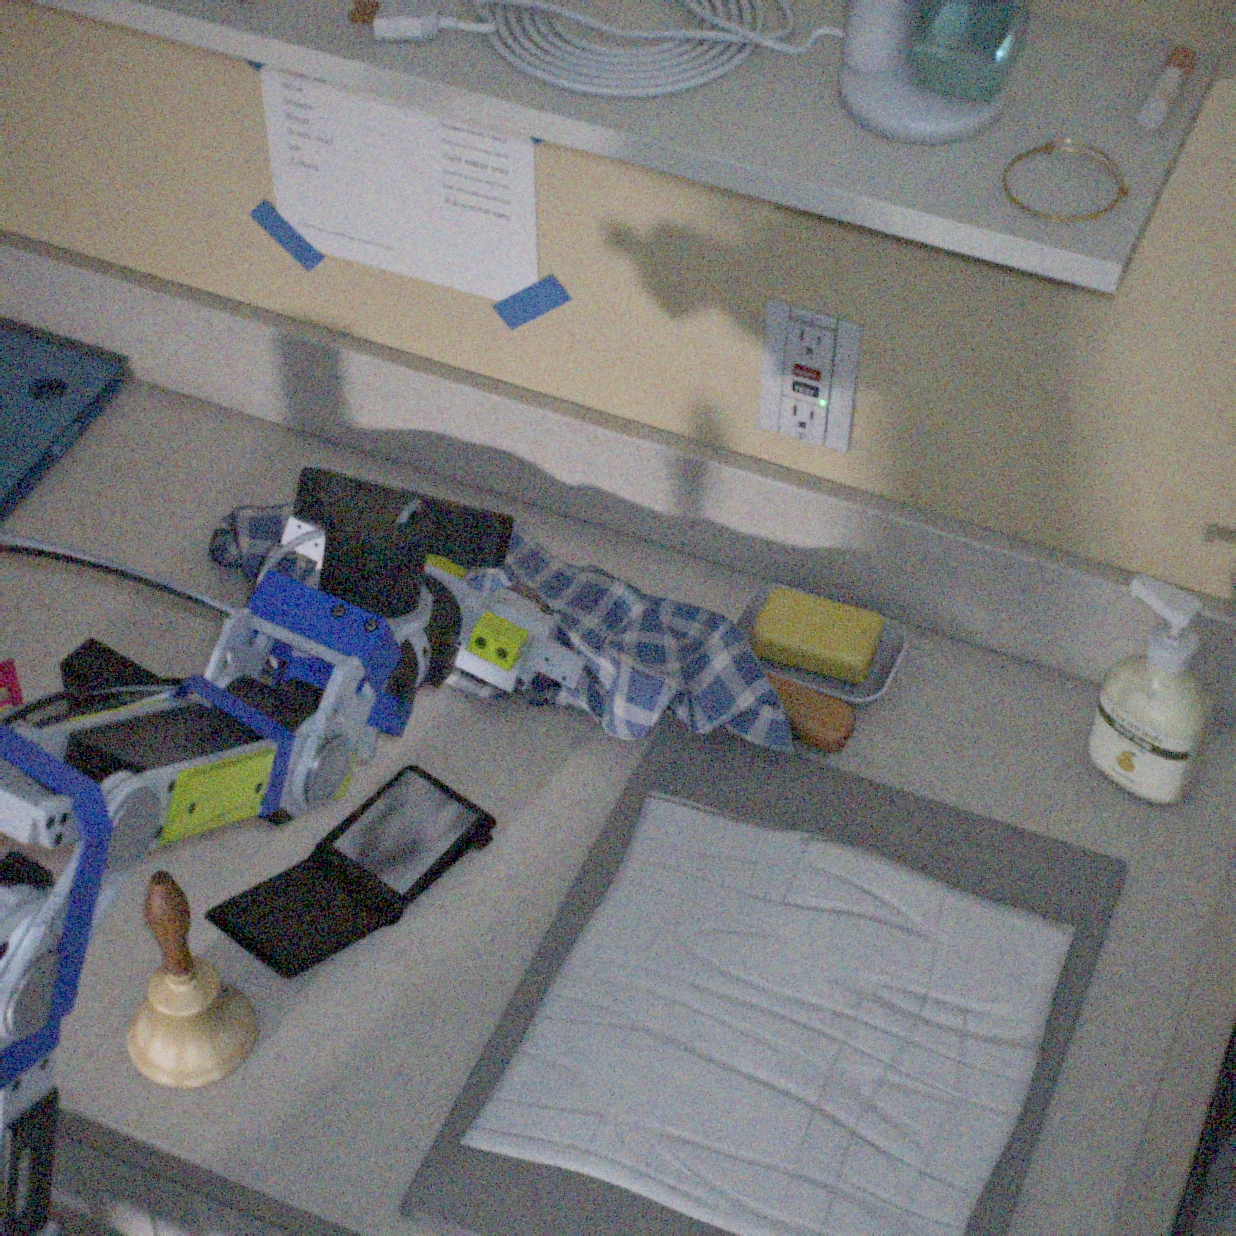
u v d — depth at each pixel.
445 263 1.750
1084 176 1.301
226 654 1.280
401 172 1.709
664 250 1.658
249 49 1.395
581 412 1.784
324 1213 1.428
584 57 1.368
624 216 1.653
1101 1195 1.444
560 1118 1.459
